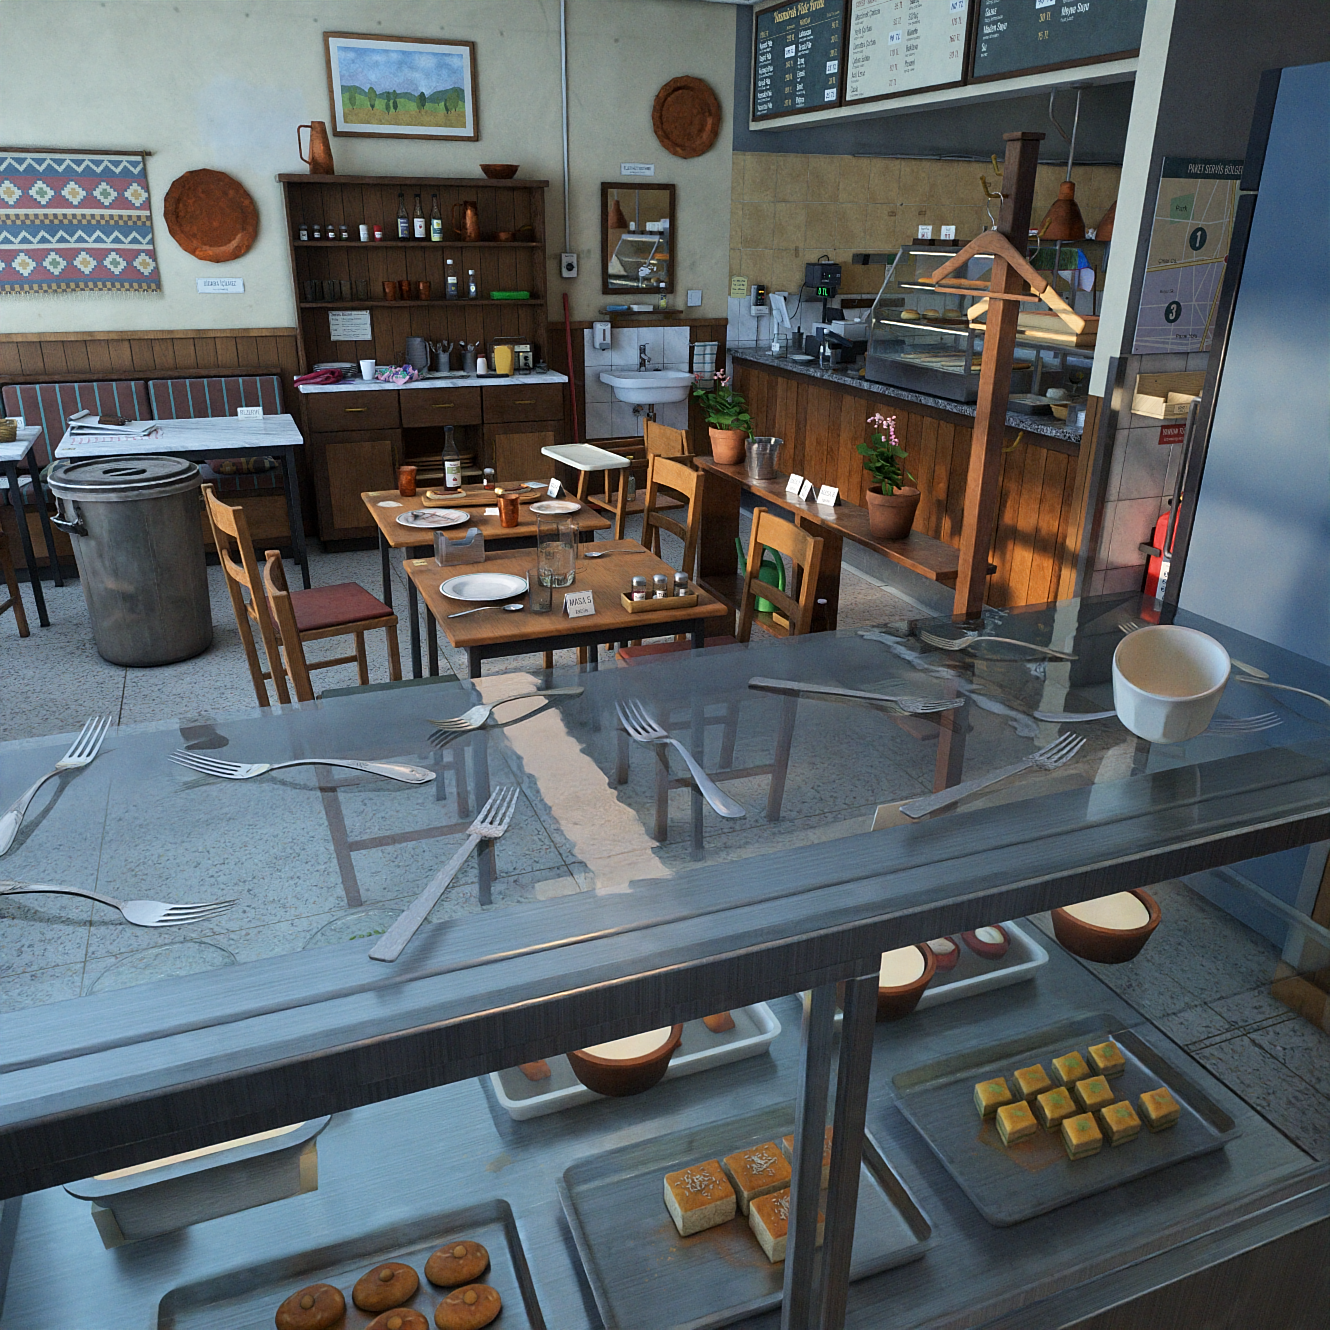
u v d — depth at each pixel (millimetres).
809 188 6577
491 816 791
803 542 3094
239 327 5707
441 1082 637
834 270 6573
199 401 5681
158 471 4271
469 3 5577
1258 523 2590
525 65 5773
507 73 5755
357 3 5399
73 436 4814
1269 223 2463
